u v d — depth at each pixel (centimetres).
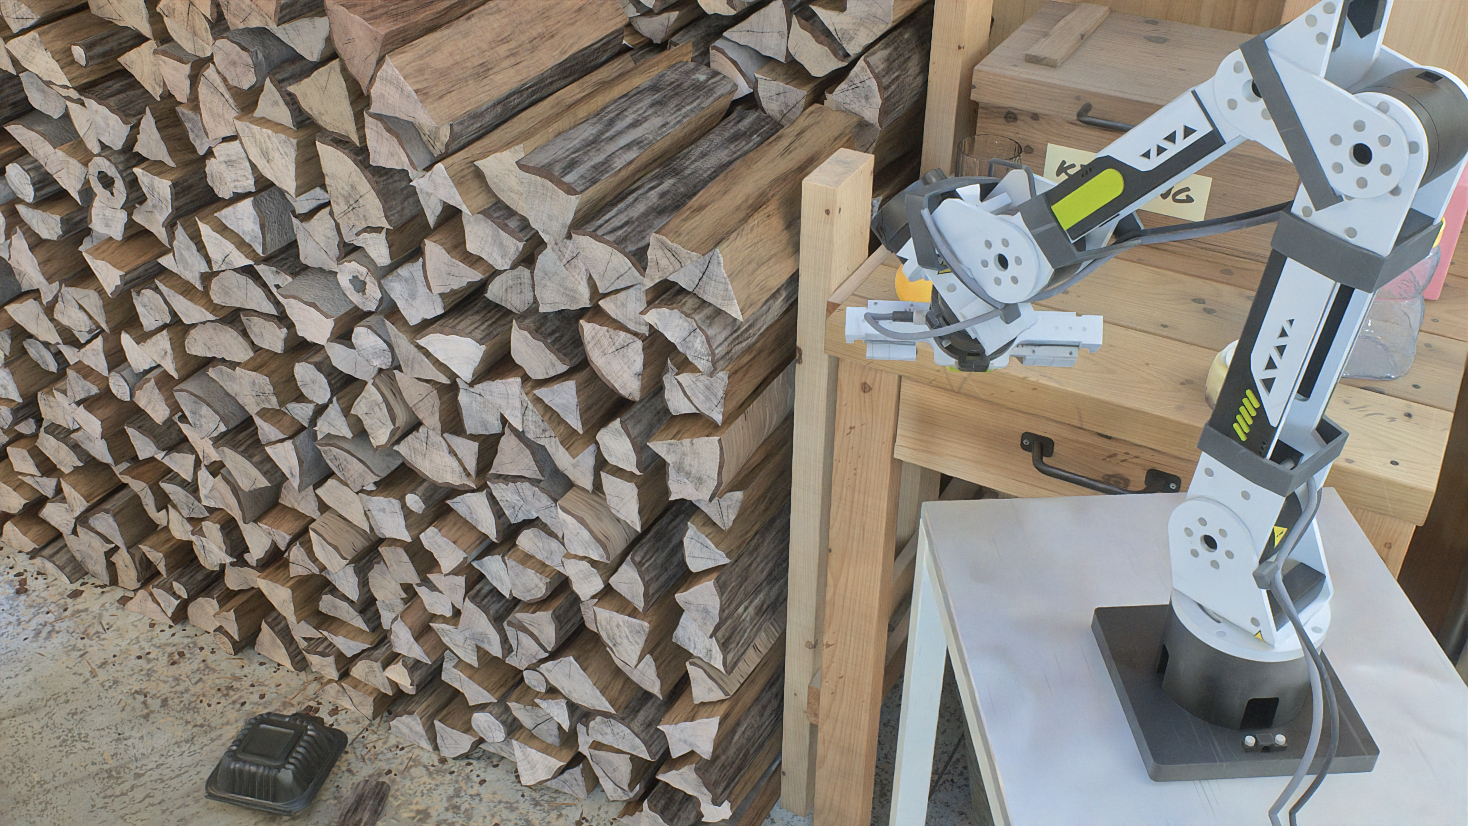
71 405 203.4
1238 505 83.6
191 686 209.6
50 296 192.9
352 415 171.4
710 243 132.0
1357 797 86.9
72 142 175.0
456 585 180.0
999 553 105.5
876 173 169.9
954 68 160.8
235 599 212.3
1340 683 92.7
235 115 155.2
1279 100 71.2
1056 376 129.2
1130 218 89.7
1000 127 150.9
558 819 190.0
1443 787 87.6
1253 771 87.8
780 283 142.6
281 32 147.9
